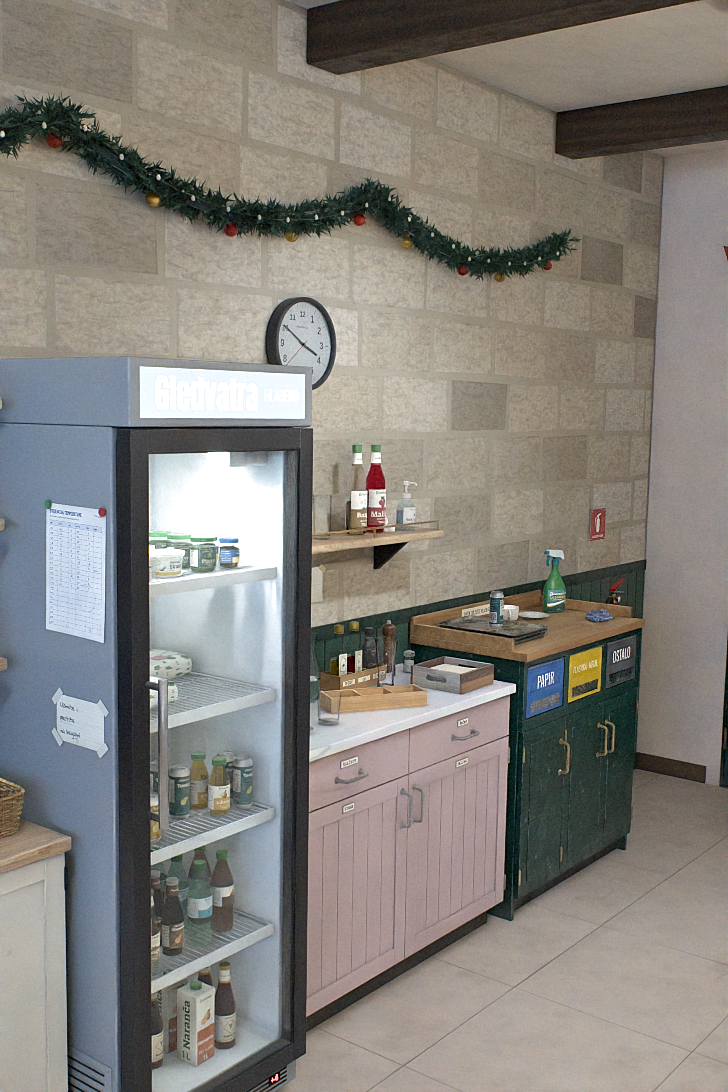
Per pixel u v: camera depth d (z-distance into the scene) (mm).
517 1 3293
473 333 4671
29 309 3056
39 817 2864
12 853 2623
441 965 3981
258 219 3495
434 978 3889
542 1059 3415
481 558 4864
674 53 4161
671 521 5983
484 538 4869
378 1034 3536
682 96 4659
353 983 3594
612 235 5503
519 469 5035
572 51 4158
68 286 3142
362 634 4278
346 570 4175
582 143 4940
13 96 2963
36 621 2804
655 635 6090
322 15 3718
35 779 2860
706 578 5895
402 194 4236
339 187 3964
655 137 4742
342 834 3494
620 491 5804
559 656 4395
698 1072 3361
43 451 2732
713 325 5763
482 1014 3663
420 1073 3332
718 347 5757
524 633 4342
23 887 2668
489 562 4915
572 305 5266
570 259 5217
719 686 5901
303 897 3145
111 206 3231
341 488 4114
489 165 4651
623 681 4853
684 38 3993
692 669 5982
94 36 3137
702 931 4278
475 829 4083
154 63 3301
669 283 5883
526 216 4903
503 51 4172
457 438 4649
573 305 5274
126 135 3251
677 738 6064
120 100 3222
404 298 4294
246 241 3646
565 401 5296
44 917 2722
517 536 5076
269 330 3733
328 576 4101
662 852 5039
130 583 2583
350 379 4100
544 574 5284
